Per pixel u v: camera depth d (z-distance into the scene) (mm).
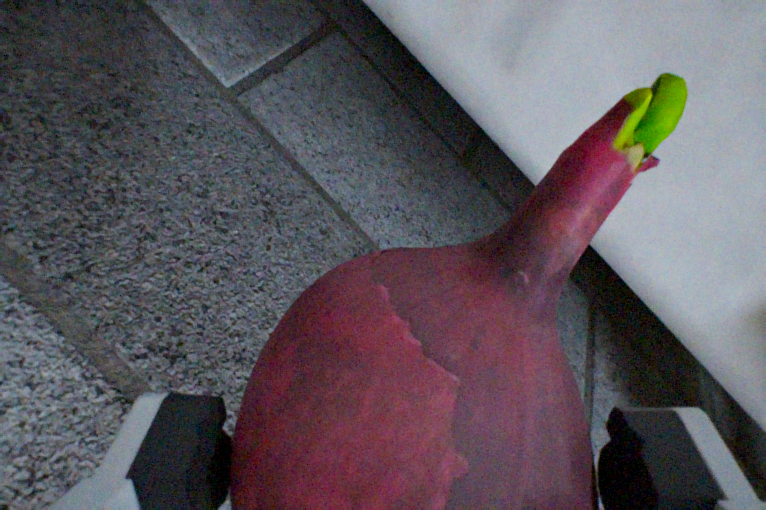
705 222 173
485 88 183
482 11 172
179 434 80
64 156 334
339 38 616
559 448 74
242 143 433
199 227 366
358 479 66
